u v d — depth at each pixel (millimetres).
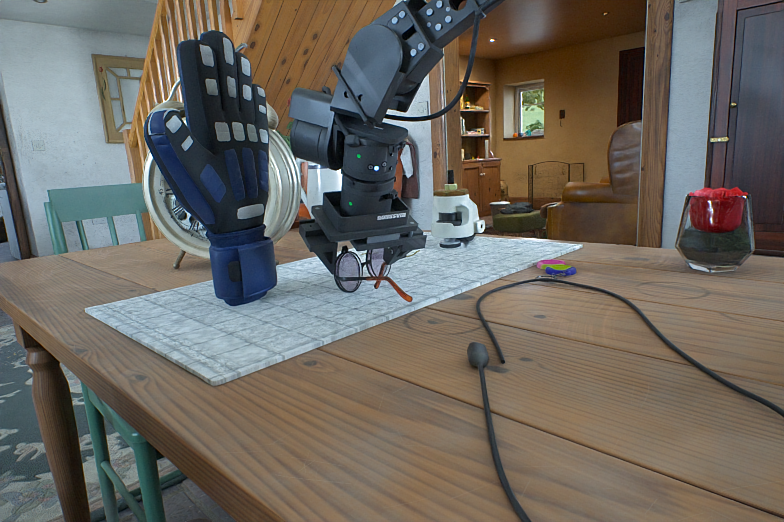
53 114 4592
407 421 311
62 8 4079
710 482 241
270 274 585
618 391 334
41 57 4485
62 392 982
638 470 252
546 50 7015
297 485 256
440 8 462
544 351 406
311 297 588
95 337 503
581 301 529
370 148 502
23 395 2119
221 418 328
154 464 927
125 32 4894
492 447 273
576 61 6760
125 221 5123
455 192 817
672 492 235
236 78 560
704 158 2119
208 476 286
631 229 3562
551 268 659
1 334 2960
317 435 301
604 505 229
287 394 356
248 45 2756
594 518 222
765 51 1746
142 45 5069
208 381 380
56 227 1151
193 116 511
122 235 5116
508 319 486
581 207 3725
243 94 571
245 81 575
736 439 274
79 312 596
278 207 761
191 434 310
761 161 1810
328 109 511
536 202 7526
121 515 1366
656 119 2197
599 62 6560
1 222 7149
